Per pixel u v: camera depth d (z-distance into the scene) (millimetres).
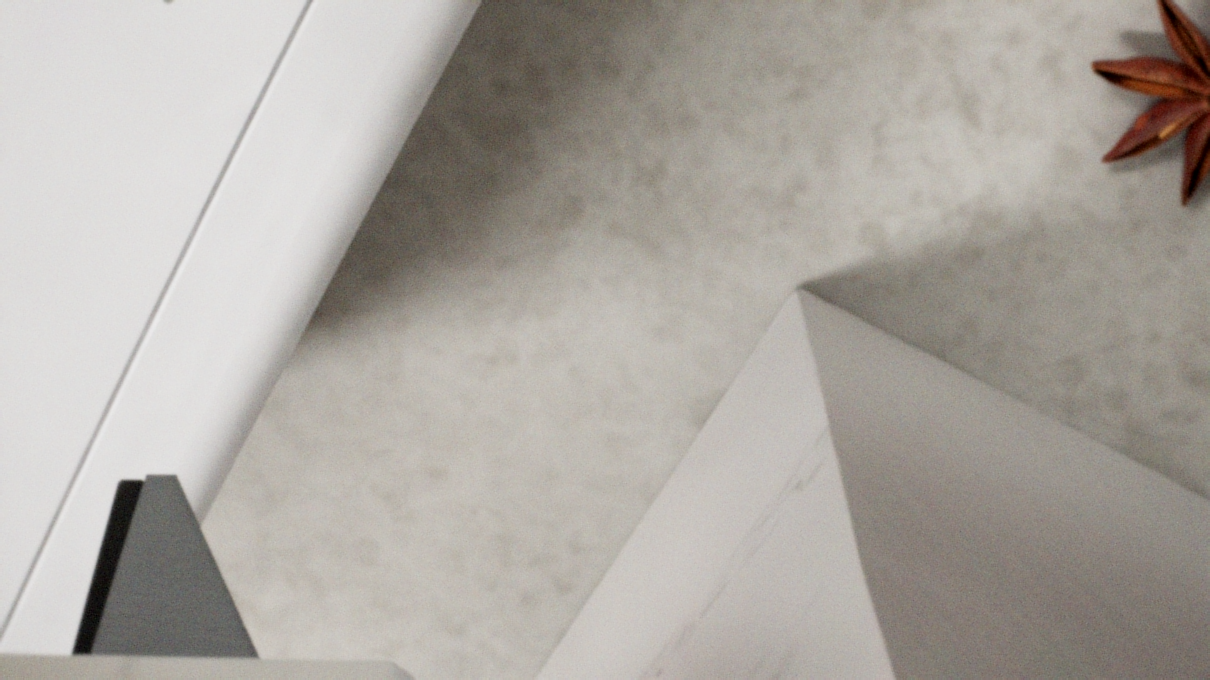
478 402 286
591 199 273
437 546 295
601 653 281
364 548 295
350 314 280
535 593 298
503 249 276
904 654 201
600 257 277
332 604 299
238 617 130
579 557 296
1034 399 286
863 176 272
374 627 301
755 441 264
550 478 291
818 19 263
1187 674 234
